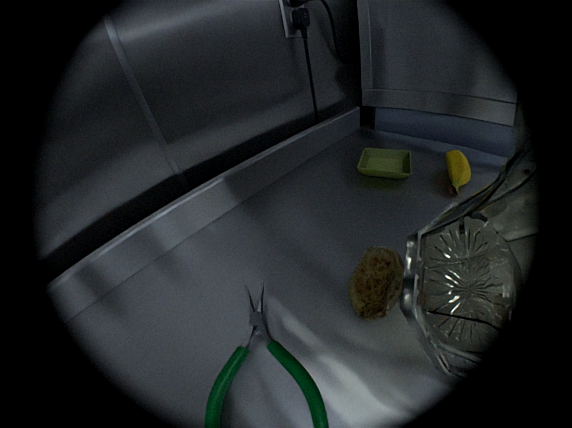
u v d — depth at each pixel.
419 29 0.292
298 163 0.379
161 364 0.134
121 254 0.208
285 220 0.262
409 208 0.230
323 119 0.484
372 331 0.133
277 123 0.389
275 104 0.368
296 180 0.340
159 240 0.240
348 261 0.191
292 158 0.362
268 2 0.269
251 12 0.261
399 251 0.186
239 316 0.166
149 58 0.202
